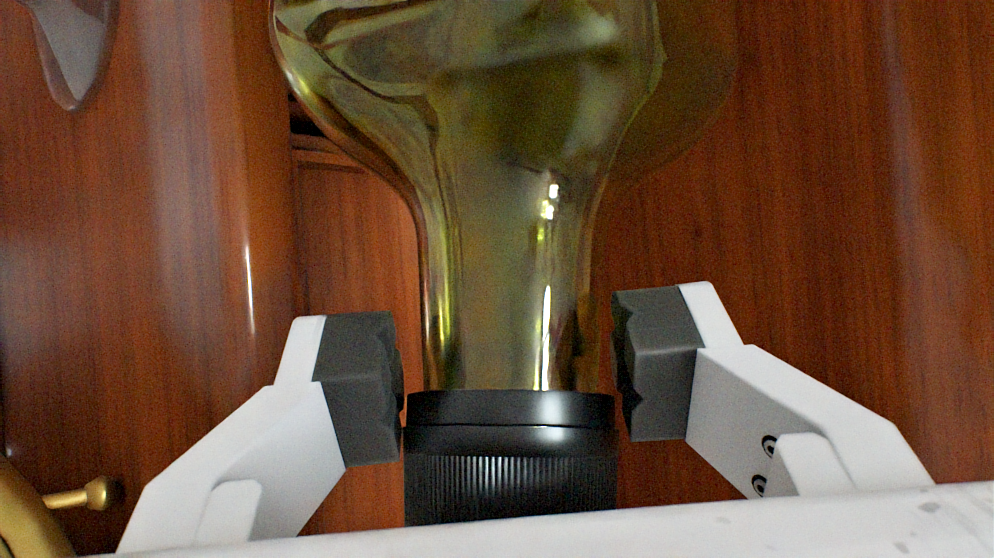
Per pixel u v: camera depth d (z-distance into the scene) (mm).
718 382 94
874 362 361
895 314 353
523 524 66
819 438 79
